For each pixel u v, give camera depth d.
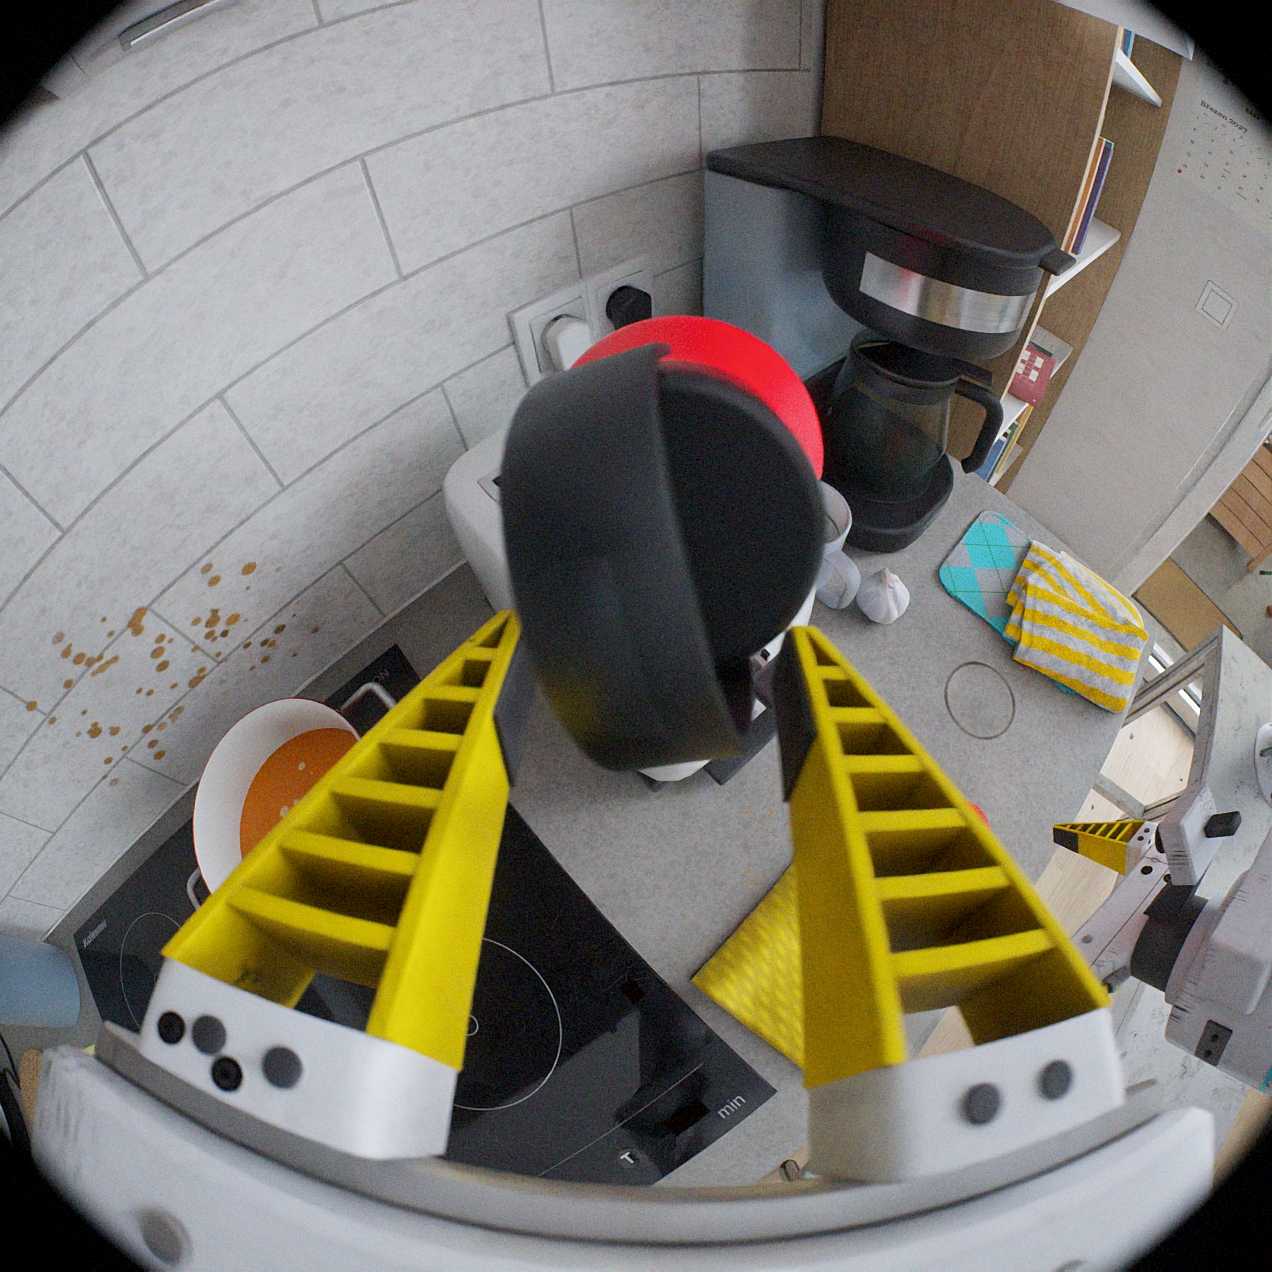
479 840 0.069
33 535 0.224
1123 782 1.196
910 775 0.067
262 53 0.145
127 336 0.212
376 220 0.281
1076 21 0.152
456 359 0.408
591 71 0.278
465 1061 0.340
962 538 0.541
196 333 0.247
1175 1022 0.129
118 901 0.394
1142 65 0.324
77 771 0.339
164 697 0.389
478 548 0.359
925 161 0.383
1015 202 0.344
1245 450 0.714
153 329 0.223
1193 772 0.554
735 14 0.281
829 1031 0.051
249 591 0.404
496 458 0.383
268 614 0.433
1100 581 0.487
